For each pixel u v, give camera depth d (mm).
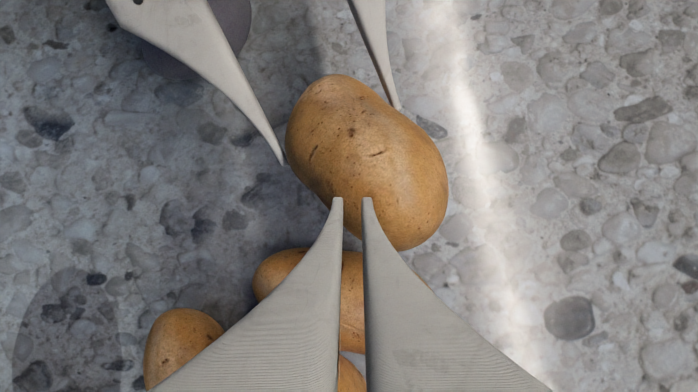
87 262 316
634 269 313
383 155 186
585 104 320
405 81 322
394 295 113
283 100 322
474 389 86
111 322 314
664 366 309
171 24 208
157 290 315
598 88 321
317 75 323
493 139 319
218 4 271
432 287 314
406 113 321
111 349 313
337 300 115
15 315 315
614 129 319
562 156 318
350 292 258
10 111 323
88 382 312
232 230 317
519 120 320
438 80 322
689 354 309
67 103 323
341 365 248
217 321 313
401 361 93
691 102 319
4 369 313
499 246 315
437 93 321
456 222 316
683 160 317
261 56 324
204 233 317
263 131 232
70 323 314
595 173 317
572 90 321
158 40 210
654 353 310
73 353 313
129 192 319
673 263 313
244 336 100
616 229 315
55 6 327
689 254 313
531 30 323
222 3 272
